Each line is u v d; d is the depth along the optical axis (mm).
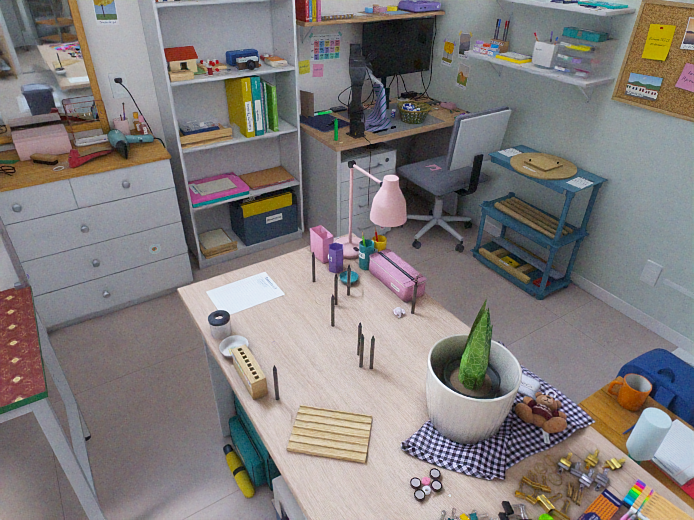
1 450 1947
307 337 1427
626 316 2684
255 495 1811
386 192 1462
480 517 1001
